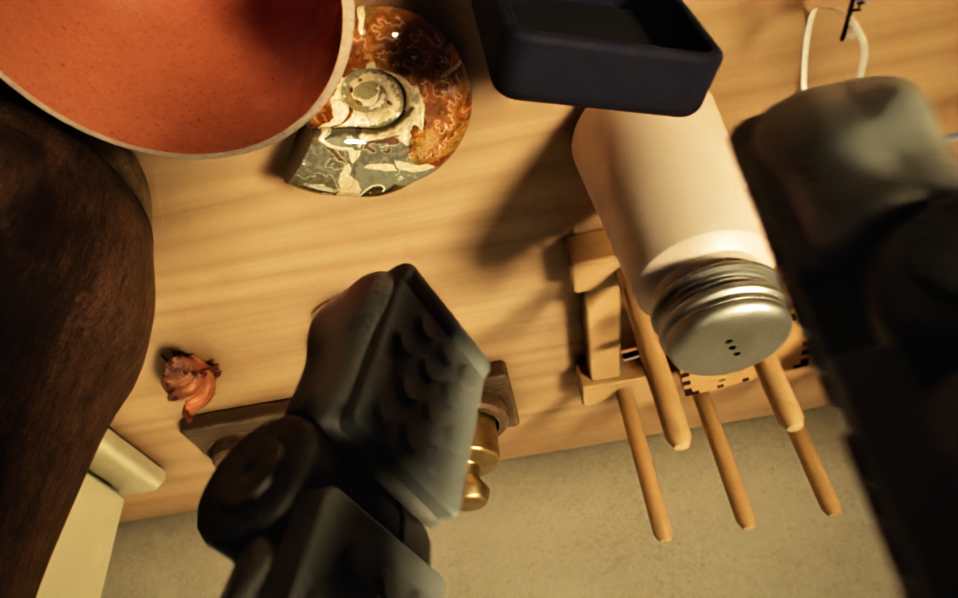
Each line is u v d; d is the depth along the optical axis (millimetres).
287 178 241
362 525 53
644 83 158
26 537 171
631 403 379
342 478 57
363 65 212
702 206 201
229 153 160
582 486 478
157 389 378
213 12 203
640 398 439
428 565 59
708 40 163
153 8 192
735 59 244
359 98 227
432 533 477
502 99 249
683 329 191
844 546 424
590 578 439
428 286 72
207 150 161
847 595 407
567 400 432
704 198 203
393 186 246
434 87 221
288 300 328
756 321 187
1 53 141
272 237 293
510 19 150
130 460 412
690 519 451
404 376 63
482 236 305
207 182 266
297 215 285
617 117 233
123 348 212
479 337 367
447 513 64
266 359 365
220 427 394
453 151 244
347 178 237
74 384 191
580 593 435
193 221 282
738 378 347
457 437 67
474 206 290
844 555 420
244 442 61
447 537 473
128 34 179
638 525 455
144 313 224
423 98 222
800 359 338
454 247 309
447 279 327
